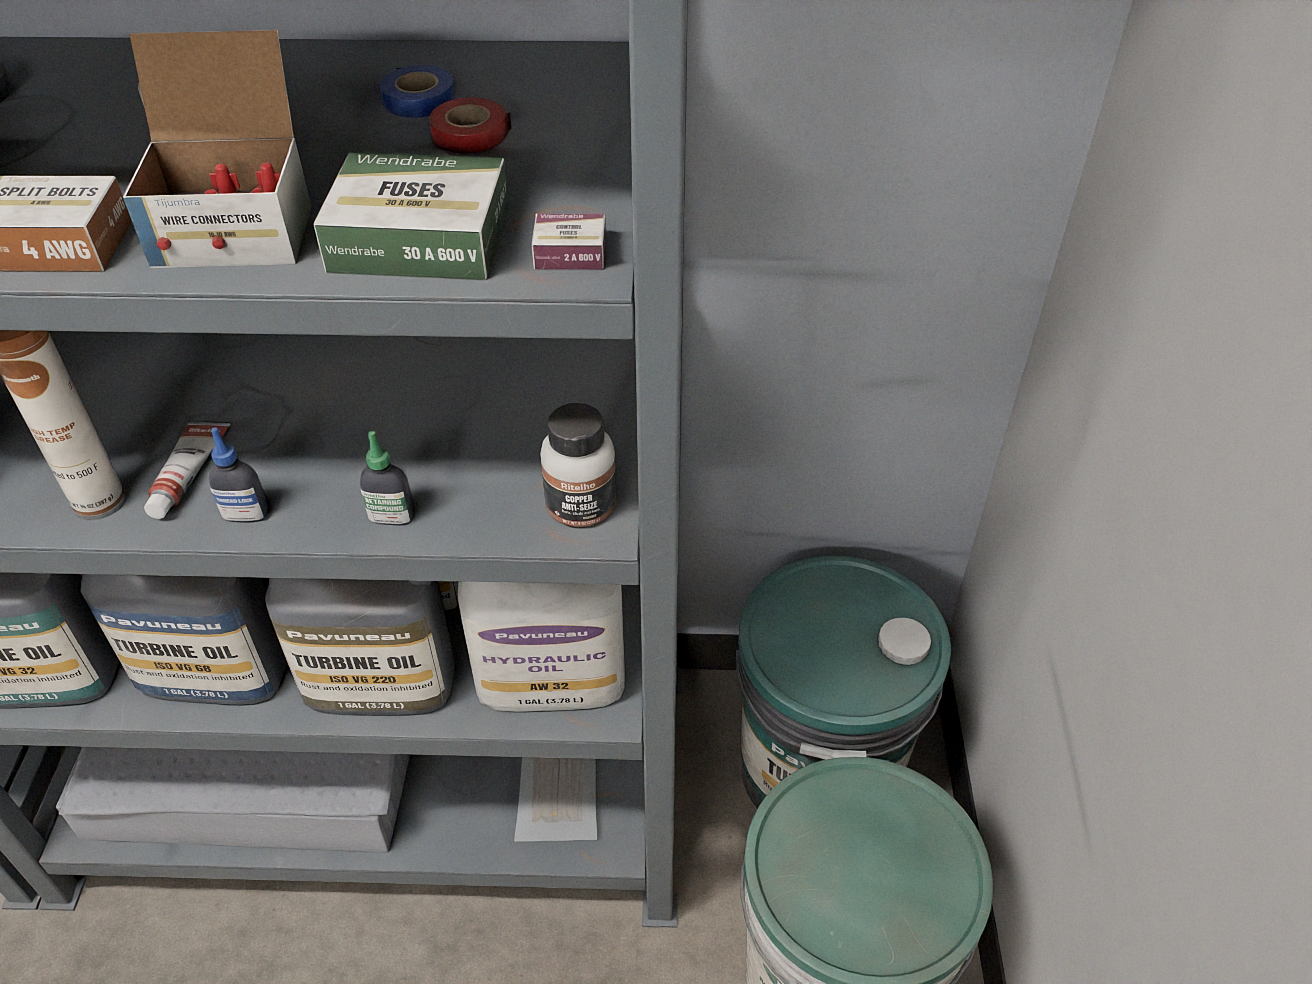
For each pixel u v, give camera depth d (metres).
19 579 1.327
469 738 1.422
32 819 1.902
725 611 1.977
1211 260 1.021
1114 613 1.233
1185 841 1.052
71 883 1.800
